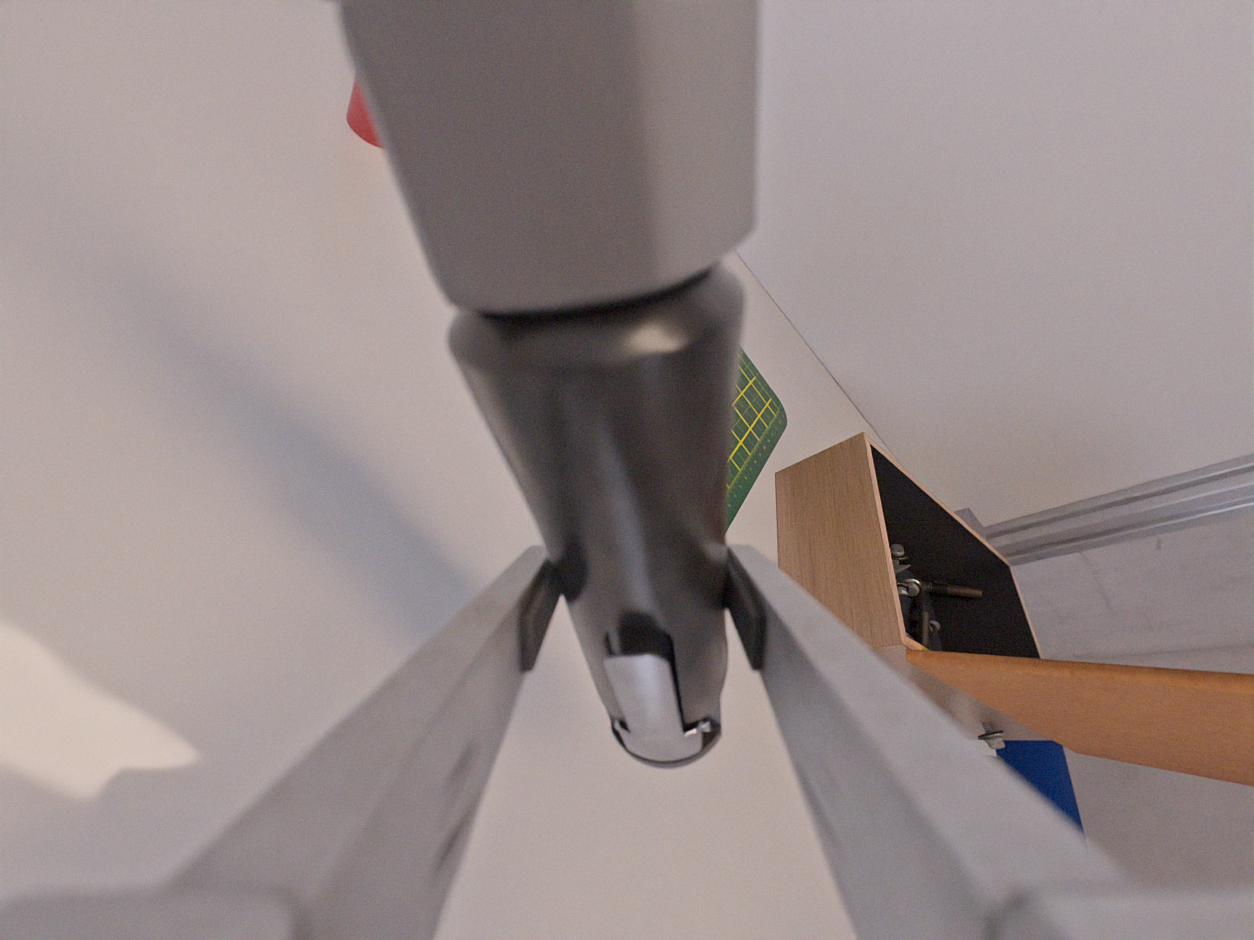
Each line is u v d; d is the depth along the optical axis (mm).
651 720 92
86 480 142
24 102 169
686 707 95
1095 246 419
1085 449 519
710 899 216
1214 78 341
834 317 540
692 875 215
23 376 142
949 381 532
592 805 199
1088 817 1130
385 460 200
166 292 174
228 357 178
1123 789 1122
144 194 182
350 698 162
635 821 208
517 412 51
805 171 469
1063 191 406
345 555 177
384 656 173
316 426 188
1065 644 1353
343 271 222
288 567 165
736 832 239
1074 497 554
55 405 144
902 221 463
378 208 249
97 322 158
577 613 82
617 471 55
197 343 174
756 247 529
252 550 161
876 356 547
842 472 345
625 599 72
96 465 145
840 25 400
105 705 128
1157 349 444
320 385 195
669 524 64
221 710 141
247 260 196
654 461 55
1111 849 1069
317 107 249
